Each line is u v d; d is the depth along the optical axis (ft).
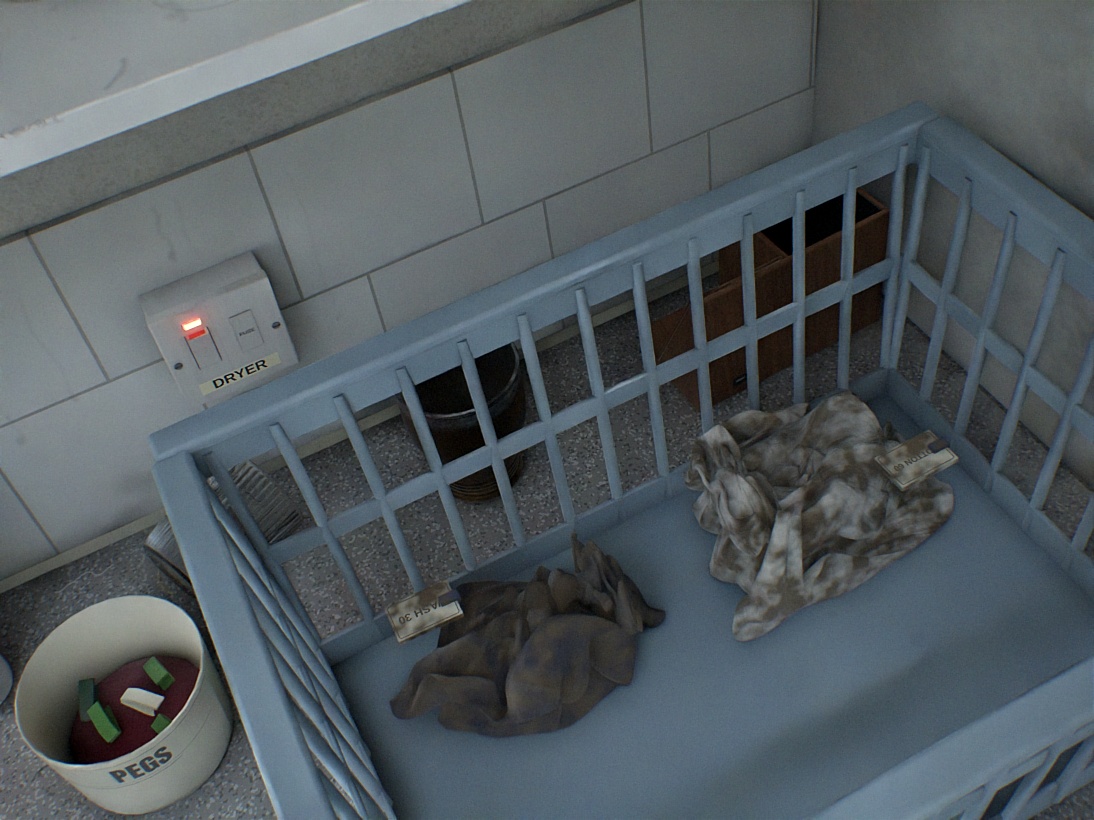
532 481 3.205
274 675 1.985
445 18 2.761
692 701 2.714
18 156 1.688
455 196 3.057
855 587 2.853
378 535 3.152
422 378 2.524
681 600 2.890
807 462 2.796
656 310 3.568
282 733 1.911
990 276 3.005
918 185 2.794
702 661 2.776
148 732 2.723
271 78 2.664
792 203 2.697
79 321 2.801
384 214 2.995
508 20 2.837
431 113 2.872
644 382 2.804
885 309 3.051
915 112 2.740
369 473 2.594
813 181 2.683
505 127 2.992
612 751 2.660
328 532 2.636
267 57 1.760
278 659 2.136
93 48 1.786
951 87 2.840
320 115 2.775
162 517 3.276
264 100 2.689
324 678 2.670
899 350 3.120
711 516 2.879
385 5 1.791
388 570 3.074
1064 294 2.778
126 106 1.712
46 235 2.631
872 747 2.591
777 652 2.767
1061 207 2.476
